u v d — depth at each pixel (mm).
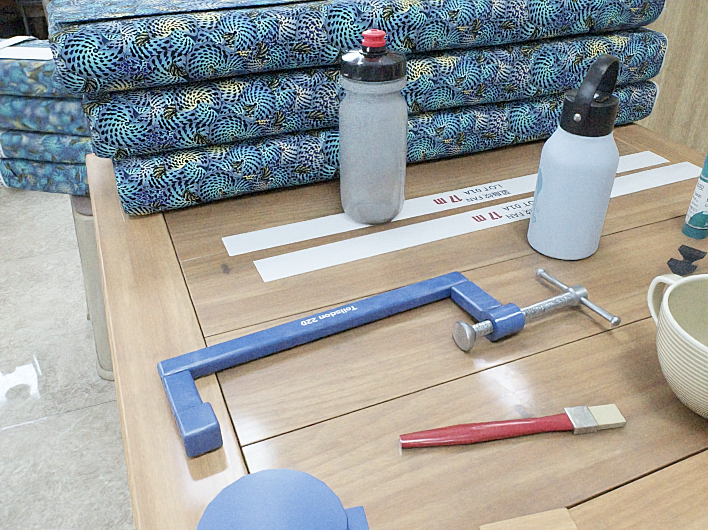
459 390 481
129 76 624
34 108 1362
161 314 562
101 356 1582
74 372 1620
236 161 715
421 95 769
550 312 563
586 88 546
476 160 844
